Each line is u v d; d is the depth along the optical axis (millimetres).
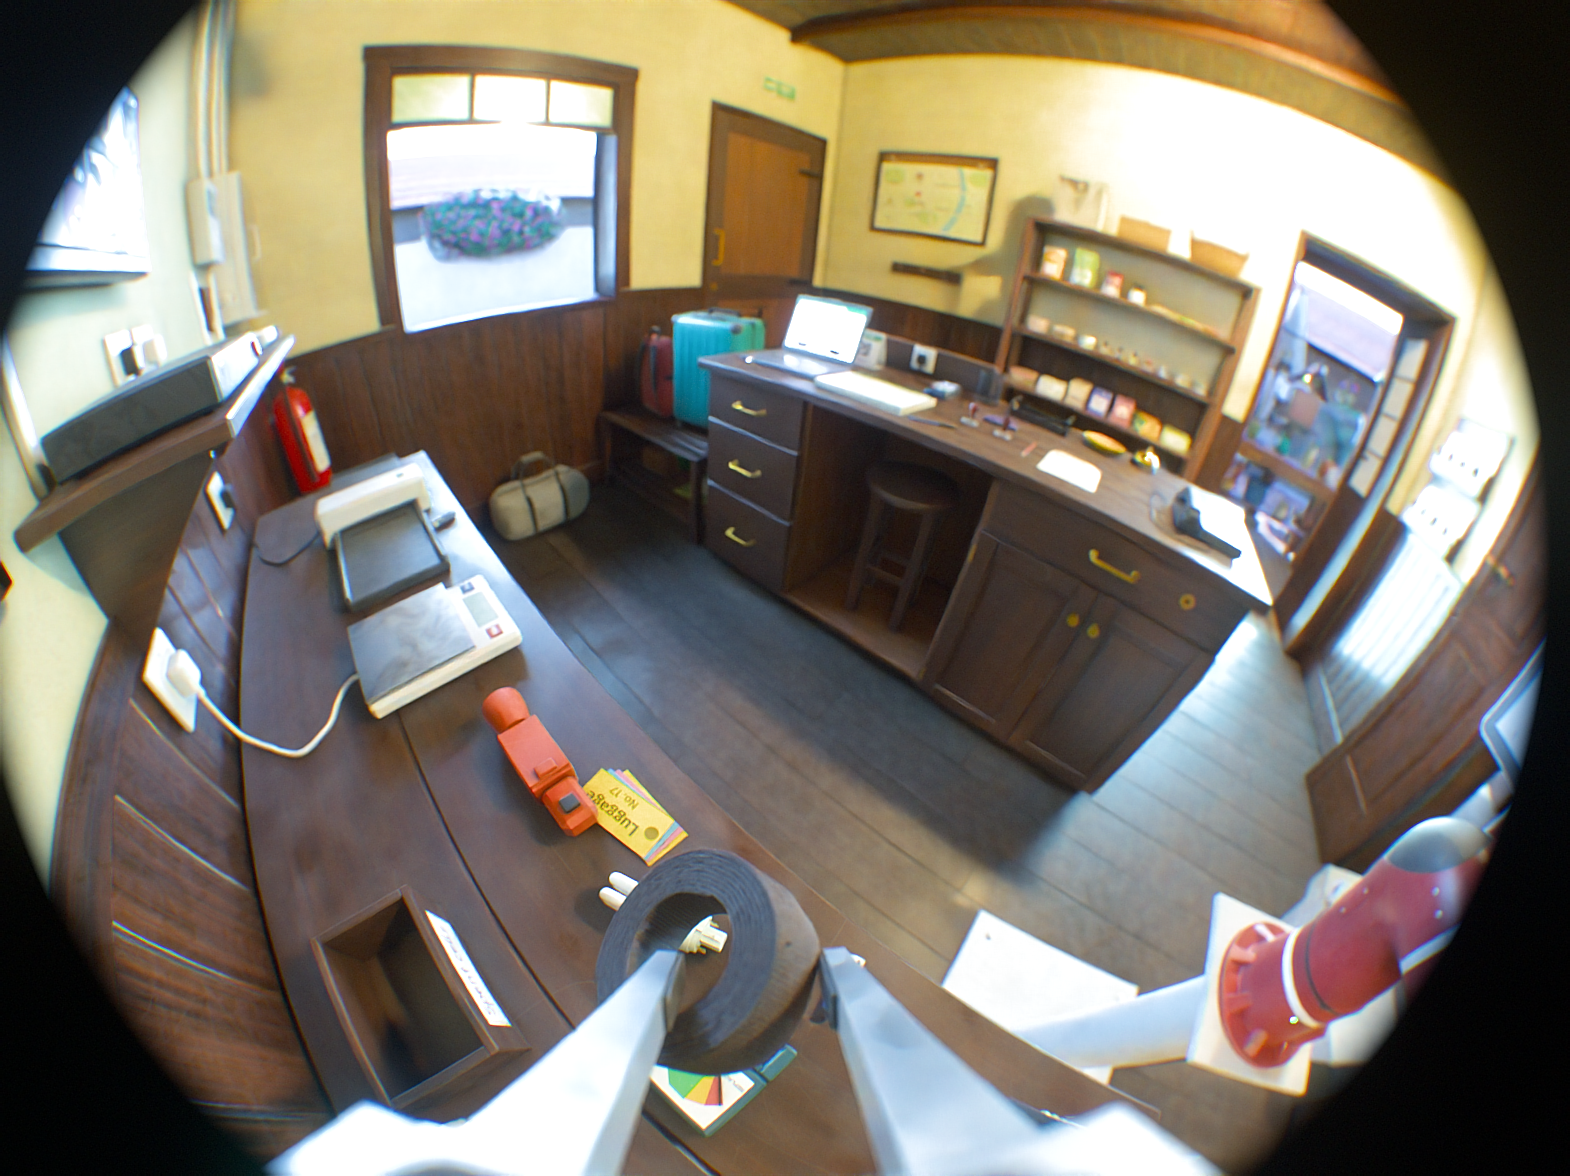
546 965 266
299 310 1080
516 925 287
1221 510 989
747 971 110
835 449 1558
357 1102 126
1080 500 887
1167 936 772
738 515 1751
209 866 190
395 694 423
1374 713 808
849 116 2323
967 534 1715
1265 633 1855
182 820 185
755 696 1482
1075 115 1512
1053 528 969
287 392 1008
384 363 1428
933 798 1207
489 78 1105
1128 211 1605
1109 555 891
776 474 1533
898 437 1765
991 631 1190
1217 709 1437
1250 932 298
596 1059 62
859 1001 90
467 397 1770
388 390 1489
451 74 994
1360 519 1277
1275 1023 172
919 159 2202
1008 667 1188
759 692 1496
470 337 1653
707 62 1624
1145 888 905
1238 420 1626
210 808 234
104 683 145
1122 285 1812
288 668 439
